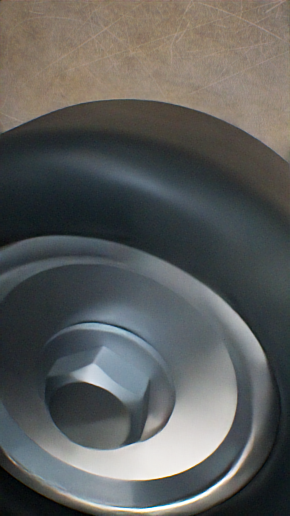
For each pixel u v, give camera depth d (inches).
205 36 6.96
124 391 2.18
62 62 7.80
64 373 2.22
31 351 2.48
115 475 2.68
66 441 2.66
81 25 7.31
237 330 2.05
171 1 6.74
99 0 6.98
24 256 2.13
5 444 2.63
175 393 2.39
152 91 7.76
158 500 2.54
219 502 2.43
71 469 2.71
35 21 7.43
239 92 7.40
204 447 2.48
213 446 2.46
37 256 2.12
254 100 7.42
